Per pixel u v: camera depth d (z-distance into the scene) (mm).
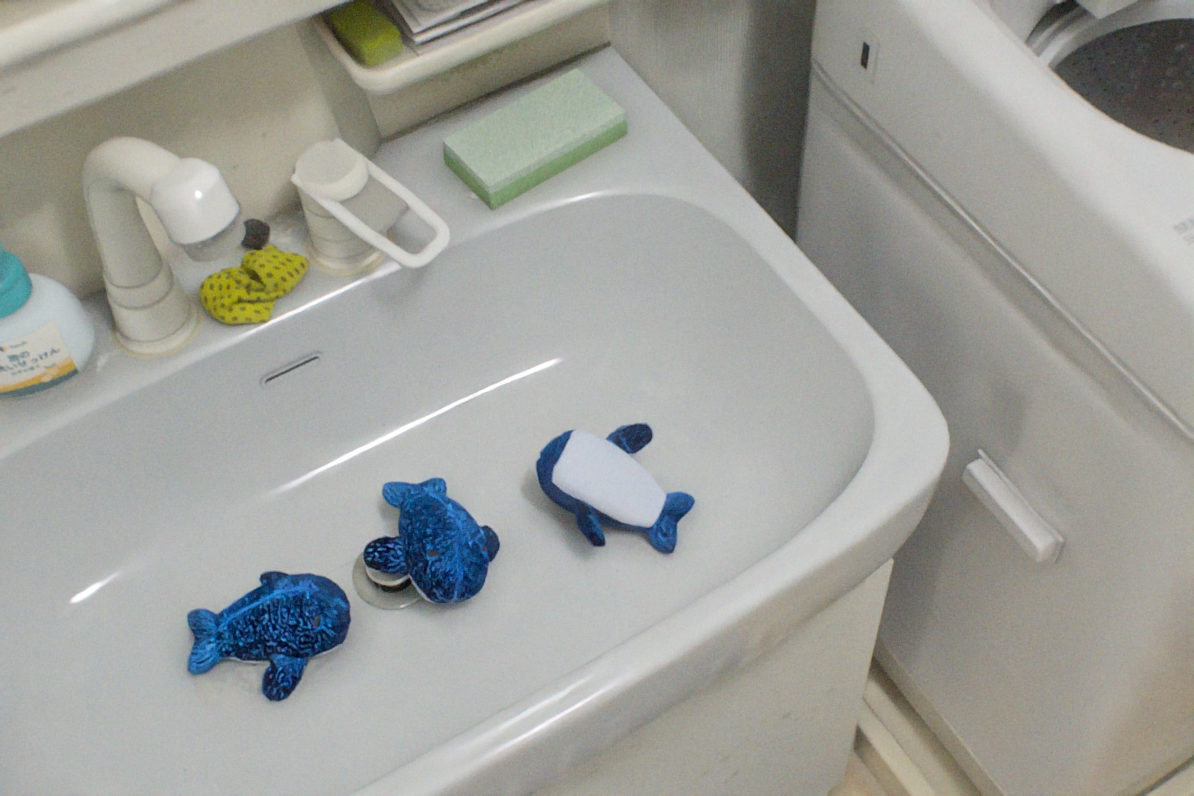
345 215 1141
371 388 1263
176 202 963
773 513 1210
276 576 1189
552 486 1190
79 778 1110
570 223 1256
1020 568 1390
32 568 1175
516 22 1128
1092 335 1133
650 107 1297
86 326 1132
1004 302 1220
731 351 1257
